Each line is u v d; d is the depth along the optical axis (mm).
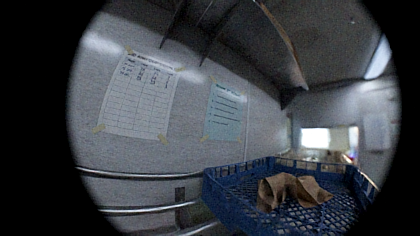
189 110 365
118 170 171
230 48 567
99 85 160
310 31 782
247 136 575
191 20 380
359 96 1155
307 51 1060
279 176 288
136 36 234
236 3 301
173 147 304
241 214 154
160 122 286
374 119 886
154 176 217
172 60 334
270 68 714
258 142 645
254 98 675
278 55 570
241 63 630
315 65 1264
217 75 481
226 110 490
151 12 262
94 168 113
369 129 932
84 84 125
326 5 469
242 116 567
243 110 580
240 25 407
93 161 125
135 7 212
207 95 429
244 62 656
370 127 923
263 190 263
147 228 163
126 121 213
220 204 193
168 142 294
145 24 252
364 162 874
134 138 224
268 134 751
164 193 246
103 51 160
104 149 155
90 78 138
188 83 374
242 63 638
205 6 315
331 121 1504
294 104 2231
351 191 184
